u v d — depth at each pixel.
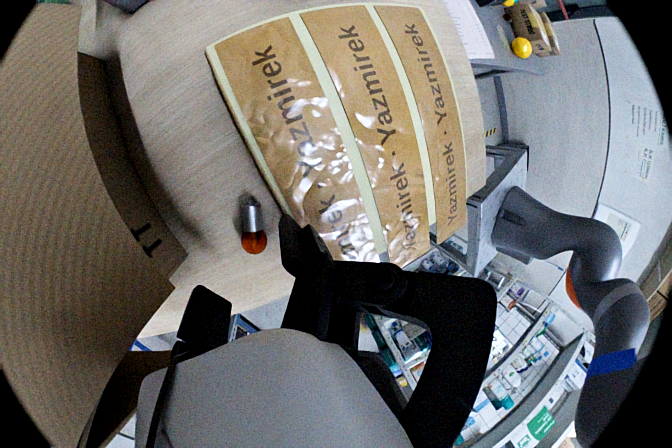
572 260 0.135
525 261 0.319
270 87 0.073
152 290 0.056
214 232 0.132
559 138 0.503
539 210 0.246
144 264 0.056
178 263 0.116
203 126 0.099
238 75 0.066
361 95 0.083
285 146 0.087
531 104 0.645
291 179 0.095
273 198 0.132
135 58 0.053
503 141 1.176
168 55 0.065
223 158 0.112
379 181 0.107
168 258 0.107
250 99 0.073
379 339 1.140
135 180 0.091
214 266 0.144
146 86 0.070
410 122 0.095
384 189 0.110
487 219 0.354
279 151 0.088
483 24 0.111
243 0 0.060
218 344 0.070
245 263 0.150
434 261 1.308
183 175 0.108
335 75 0.076
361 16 0.061
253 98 0.073
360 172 0.103
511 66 0.153
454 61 0.108
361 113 0.088
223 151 0.110
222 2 0.056
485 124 1.064
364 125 0.091
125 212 0.076
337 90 0.080
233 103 0.072
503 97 0.906
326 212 0.108
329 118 0.086
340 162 0.097
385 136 0.096
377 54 0.074
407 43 0.072
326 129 0.088
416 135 0.100
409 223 0.127
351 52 0.071
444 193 0.124
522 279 0.635
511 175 0.321
